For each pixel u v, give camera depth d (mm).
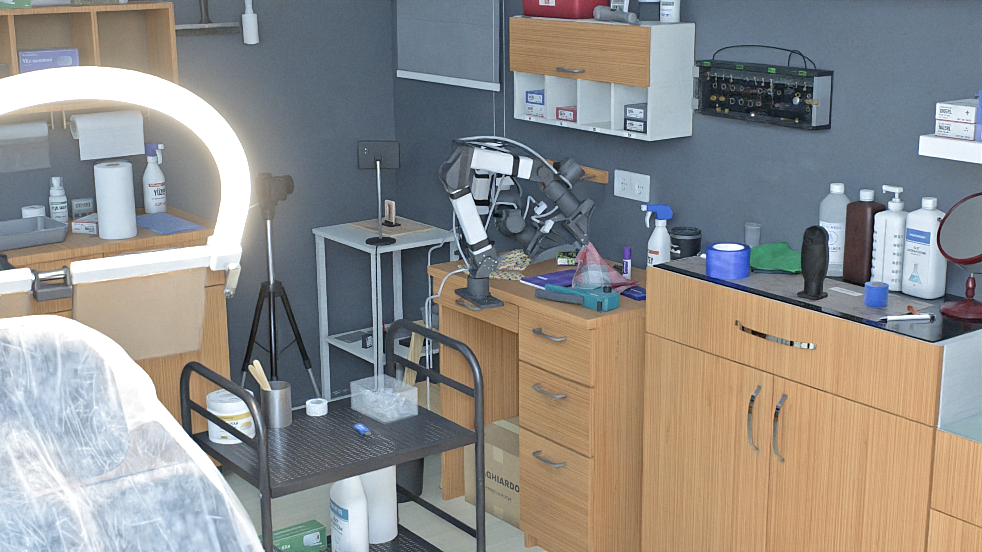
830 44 3480
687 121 3912
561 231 4504
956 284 3282
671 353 3567
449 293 4192
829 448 3170
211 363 4440
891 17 3317
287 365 5175
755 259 3576
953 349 2906
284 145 4986
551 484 3908
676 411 3586
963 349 2929
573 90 4244
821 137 3551
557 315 3736
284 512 4364
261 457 2517
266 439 2514
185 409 2792
